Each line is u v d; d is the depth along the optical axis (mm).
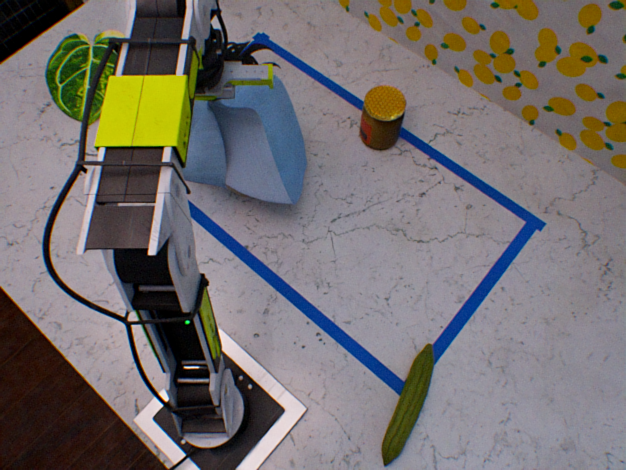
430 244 869
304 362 792
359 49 1048
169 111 417
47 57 1054
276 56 1044
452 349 796
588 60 782
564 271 845
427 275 846
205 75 597
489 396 766
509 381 775
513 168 927
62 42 1059
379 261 858
